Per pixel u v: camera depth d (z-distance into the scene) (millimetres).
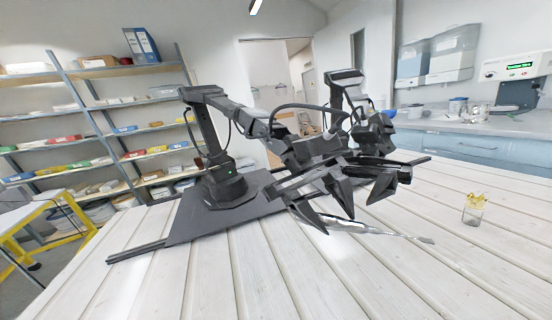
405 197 535
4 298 1269
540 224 379
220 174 615
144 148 2051
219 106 403
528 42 1019
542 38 976
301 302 305
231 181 613
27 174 1557
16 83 1483
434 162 722
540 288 273
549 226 371
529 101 1030
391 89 1691
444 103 1454
